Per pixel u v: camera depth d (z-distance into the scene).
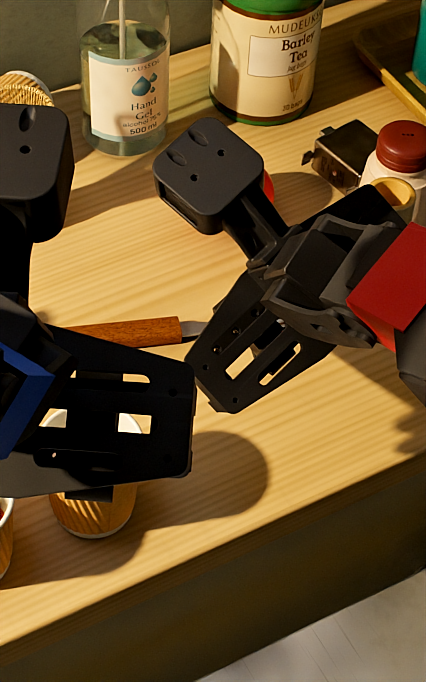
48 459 0.482
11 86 0.864
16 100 0.939
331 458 0.806
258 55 0.957
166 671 0.893
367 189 0.719
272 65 0.964
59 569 0.746
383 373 0.852
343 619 0.835
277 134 1.006
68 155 0.470
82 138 0.993
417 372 0.540
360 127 0.970
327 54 1.075
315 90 1.043
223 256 0.917
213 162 0.664
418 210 0.866
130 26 0.887
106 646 0.817
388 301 0.569
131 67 0.909
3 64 0.995
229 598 0.860
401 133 0.844
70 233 0.925
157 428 0.468
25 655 0.737
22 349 0.409
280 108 0.998
